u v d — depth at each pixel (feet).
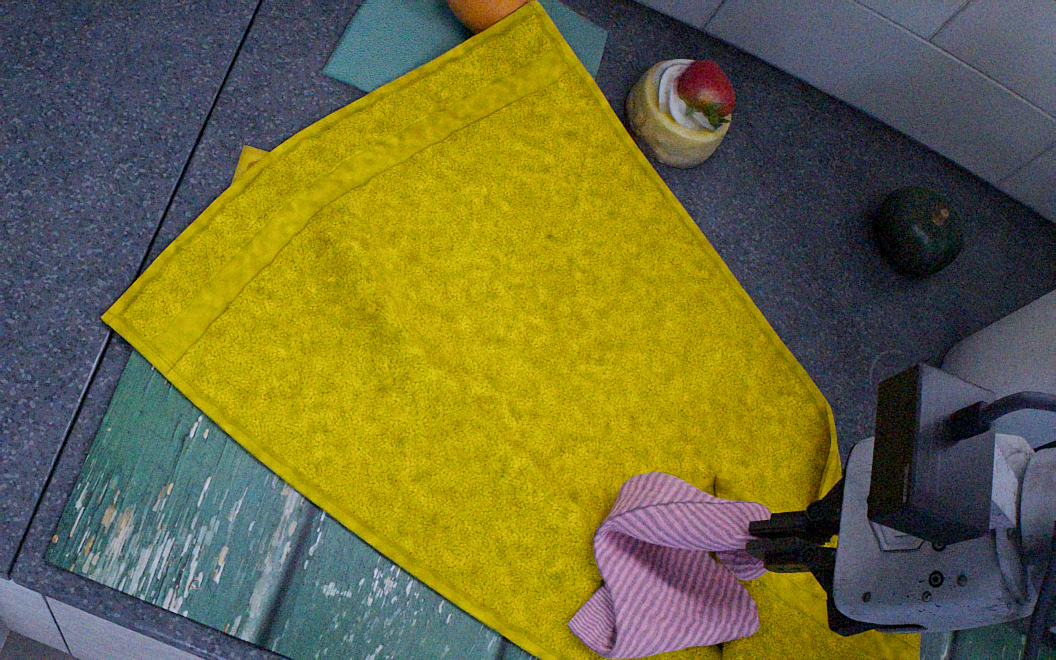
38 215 2.356
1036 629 1.298
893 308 2.332
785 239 2.364
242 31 2.459
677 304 2.309
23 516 2.221
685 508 1.992
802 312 2.325
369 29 2.459
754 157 2.410
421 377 2.204
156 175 2.377
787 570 1.849
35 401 2.270
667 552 2.162
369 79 2.428
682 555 2.163
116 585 2.182
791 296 2.333
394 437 2.231
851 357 2.303
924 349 2.311
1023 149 2.230
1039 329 1.927
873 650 2.079
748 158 2.409
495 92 2.402
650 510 2.023
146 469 2.230
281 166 2.366
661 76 2.284
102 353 2.301
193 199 2.365
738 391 2.268
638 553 2.123
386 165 2.371
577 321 2.296
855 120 2.443
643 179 2.374
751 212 2.377
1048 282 2.359
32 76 2.431
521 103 2.391
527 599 2.162
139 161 2.384
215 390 2.250
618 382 2.268
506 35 2.312
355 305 2.244
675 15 2.471
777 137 2.424
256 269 2.311
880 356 2.305
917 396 1.258
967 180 2.416
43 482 2.235
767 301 2.329
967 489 1.231
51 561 2.192
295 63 2.441
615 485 2.212
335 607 2.174
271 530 2.205
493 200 2.356
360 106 2.401
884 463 1.309
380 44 2.450
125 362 2.287
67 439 2.258
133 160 2.385
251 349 2.268
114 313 2.292
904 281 2.348
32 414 2.264
